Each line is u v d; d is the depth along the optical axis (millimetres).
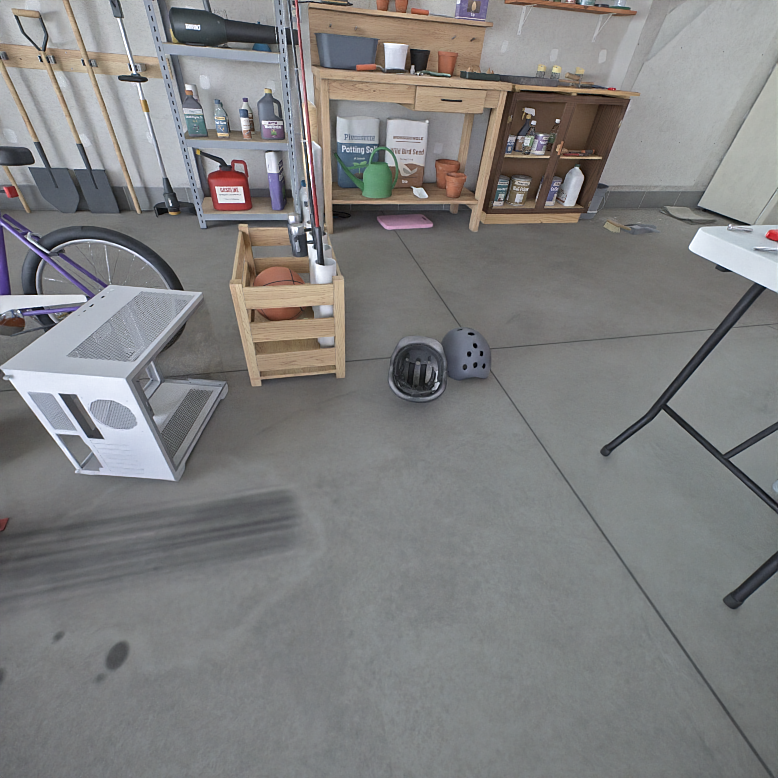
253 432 1305
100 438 1069
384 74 2226
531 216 3209
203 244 2473
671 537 1110
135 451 1045
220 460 1210
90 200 2699
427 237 2838
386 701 788
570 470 1270
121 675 793
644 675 852
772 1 2937
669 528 1131
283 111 2685
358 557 1006
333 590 941
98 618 867
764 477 1303
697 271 2659
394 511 1114
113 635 844
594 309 2143
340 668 824
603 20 2772
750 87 3310
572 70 2924
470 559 1021
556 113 2982
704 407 1560
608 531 1111
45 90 2368
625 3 2648
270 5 2347
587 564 1032
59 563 950
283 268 1637
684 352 1864
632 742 767
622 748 759
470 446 1321
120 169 2691
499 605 940
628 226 3332
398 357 1449
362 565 991
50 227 2510
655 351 1854
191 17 2056
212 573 953
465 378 1570
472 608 930
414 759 727
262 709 766
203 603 902
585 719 788
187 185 2837
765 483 1283
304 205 2707
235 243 2520
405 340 1480
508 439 1357
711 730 790
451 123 2964
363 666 829
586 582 996
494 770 723
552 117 2994
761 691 846
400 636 876
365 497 1142
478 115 2971
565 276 2460
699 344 1929
